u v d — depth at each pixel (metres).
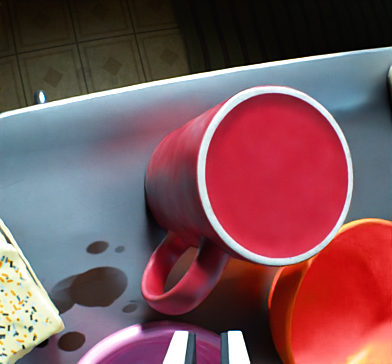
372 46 1.357
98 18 1.065
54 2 1.028
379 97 0.338
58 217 0.250
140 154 0.269
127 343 0.229
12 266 0.203
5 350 0.198
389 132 0.339
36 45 1.009
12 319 0.200
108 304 0.256
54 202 0.250
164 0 1.128
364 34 1.349
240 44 1.190
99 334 0.253
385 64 0.343
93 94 0.262
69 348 0.246
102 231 0.258
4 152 0.241
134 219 0.265
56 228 0.249
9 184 0.241
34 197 0.246
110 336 0.232
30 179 0.246
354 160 0.324
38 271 0.244
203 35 1.149
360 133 0.328
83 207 0.255
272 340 0.292
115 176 0.263
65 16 1.036
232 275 0.285
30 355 0.238
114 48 1.075
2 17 0.982
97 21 1.063
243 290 0.287
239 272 0.287
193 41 1.137
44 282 0.245
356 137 0.327
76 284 0.250
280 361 0.294
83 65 1.046
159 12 1.121
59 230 0.250
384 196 0.333
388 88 0.339
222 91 0.290
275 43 1.225
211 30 1.160
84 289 0.252
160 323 0.238
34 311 0.205
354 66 0.331
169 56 1.124
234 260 0.286
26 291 0.204
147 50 1.104
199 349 0.262
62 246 0.250
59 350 0.245
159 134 0.274
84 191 0.256
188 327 0.241
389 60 0.345
